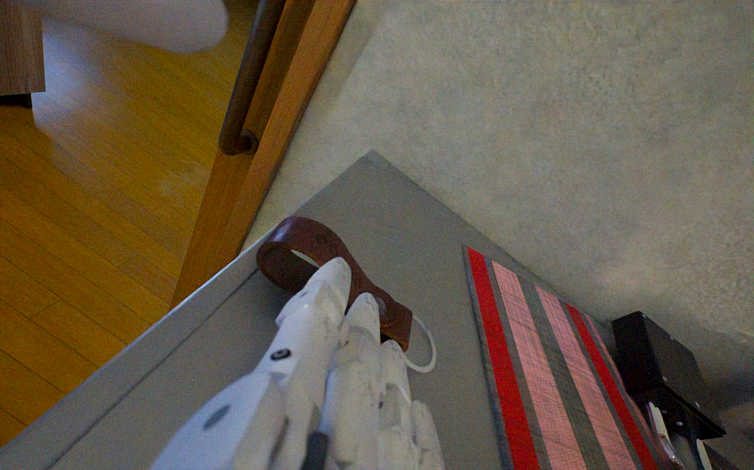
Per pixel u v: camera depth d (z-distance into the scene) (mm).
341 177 235
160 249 1093
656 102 229
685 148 236
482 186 296
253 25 290
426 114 281
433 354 164
